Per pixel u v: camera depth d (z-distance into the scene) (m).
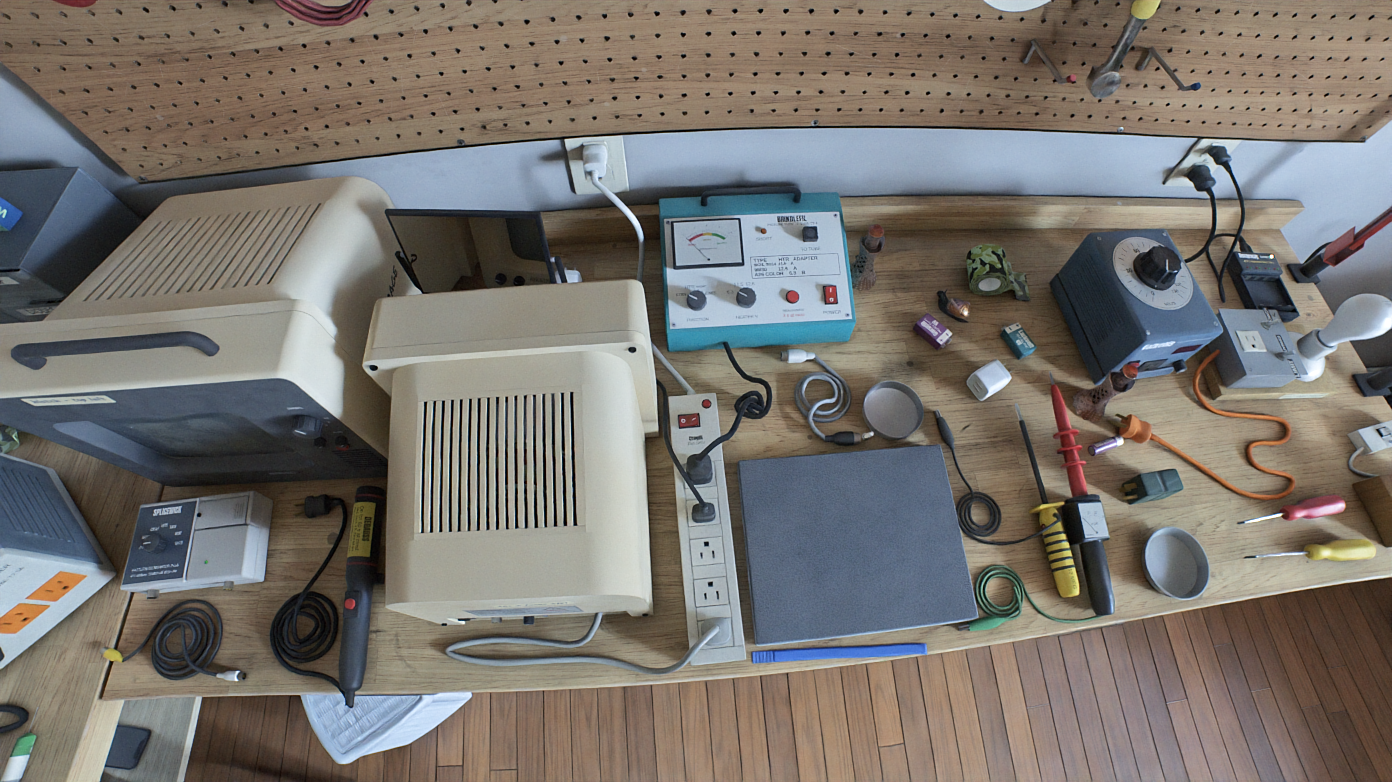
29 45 0.509
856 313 0.848
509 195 0.811
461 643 0.635
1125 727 1.301
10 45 0.509
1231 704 1.323
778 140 0.773
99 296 0.532
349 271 0.615
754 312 0.773
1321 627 1.407
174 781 1.049
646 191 0.833
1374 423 0.802
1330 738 1.292
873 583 0.667
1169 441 0.778
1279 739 1.290
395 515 0.511
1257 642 1.389
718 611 0.638
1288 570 0.701
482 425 0.532
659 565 0.690
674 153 0.777
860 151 0.799
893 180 0.852
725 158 0.793
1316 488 0.753
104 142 0.608
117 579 0.646
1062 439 0.743
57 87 0.547
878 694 1.332
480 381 0.542
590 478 0.525
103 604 0.633
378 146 0.675
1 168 0.650
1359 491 0.747
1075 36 0.621
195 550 0.625
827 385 0.797
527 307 0.561
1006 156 0.821
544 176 0.788
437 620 0.602
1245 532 0.723
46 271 0.590
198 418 0.560
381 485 0.716
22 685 0.592
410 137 0.671
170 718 1.097
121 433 0.580
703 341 0.788
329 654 0.626
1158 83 0.680
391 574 0.499
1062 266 0.902
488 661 0.628
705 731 1.288
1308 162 0.853
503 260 0.688
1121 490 0.729
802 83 0.665
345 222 0.629
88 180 0.640
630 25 0.583
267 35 0.533
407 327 0.548
